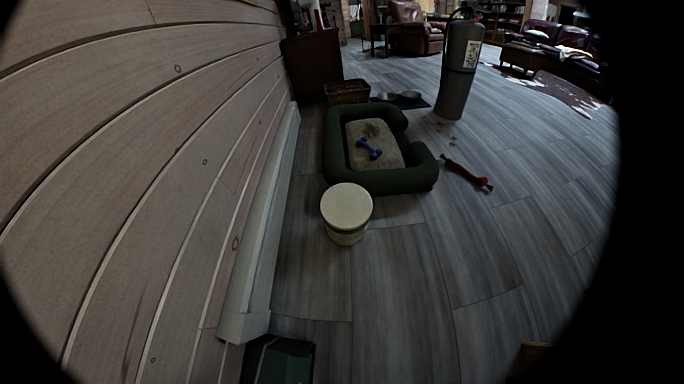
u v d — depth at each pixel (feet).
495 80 3.449
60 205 0.248
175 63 0.835
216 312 0.836
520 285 0.577
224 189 1.275
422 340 0.715
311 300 1.276
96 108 0.407
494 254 0.929
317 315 1.151
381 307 1.060
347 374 0.681
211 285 0.900
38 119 0.185
